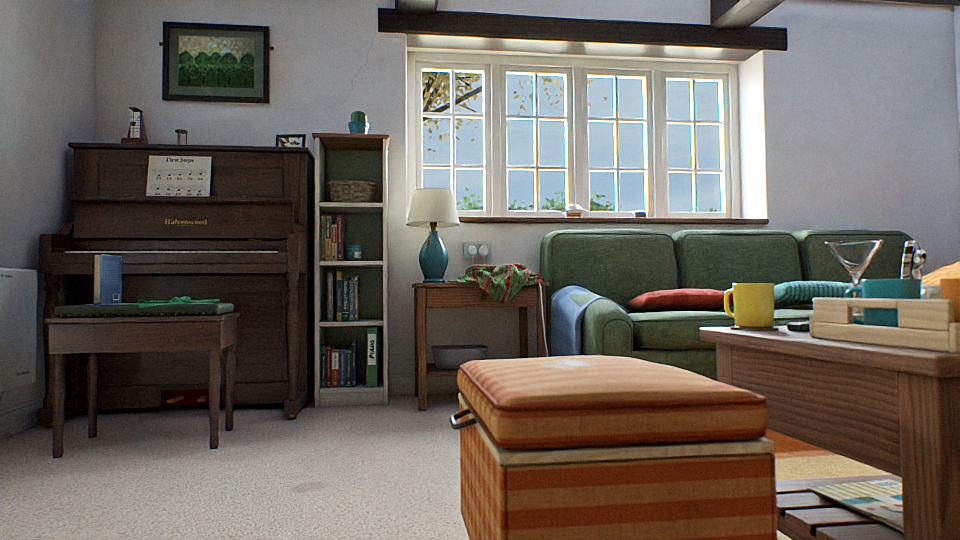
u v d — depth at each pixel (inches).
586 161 147.18
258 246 110.49
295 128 127.82
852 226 143.67
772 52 142.59
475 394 39.22
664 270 125.58
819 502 47.78
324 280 125.57
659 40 138.61
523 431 31.37
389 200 129.83
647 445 32.73
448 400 121.64
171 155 112.22
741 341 48.62
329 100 128.94
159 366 111.43
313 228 125.07
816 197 142.74
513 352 132.13
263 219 110.79
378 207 119.18
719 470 32.86
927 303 33.82
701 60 149.60
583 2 137.02
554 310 116.10
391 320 128.99
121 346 83.16
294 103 127.98
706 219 137.94
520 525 31.36
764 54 142.33
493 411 32.66
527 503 31.45
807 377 42.47
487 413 34.27
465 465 46.11
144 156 111.60
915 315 34.59
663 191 148.75
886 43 146.55
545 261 126.03
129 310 83.73
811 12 144.26
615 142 148.80
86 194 110.08
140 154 111.52
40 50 103.69
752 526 32.99
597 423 31.96
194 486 69.13
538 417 31.59
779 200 141.49
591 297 104.74
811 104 143.42
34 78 101.90
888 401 35.55
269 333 114.14
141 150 111.57
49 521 58.90
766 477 33.20
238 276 113.56
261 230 110.34
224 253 103.08
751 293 51.09
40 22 103.73
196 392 112.62
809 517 44.69
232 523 57.96
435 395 127.57
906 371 33.11
